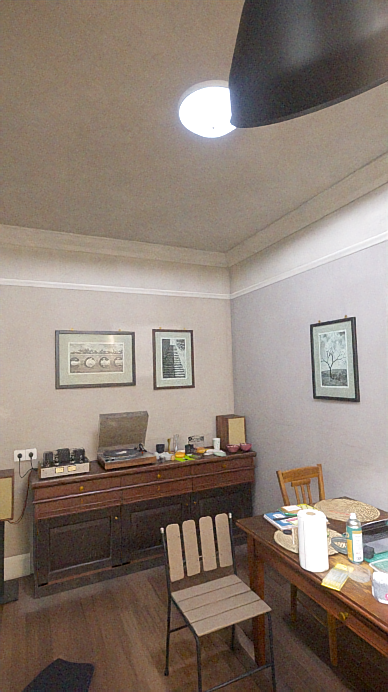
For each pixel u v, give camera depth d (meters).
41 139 2.002
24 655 2.216
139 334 3.639
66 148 2.086
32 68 1.545
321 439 2.846
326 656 2.137
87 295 3.453
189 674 2.037
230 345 4.063
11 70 1.553
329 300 2.767
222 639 2.290
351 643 2.232
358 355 2.529
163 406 3.696
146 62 1.528
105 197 2.670
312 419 2.934
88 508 2.894
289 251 3.183
